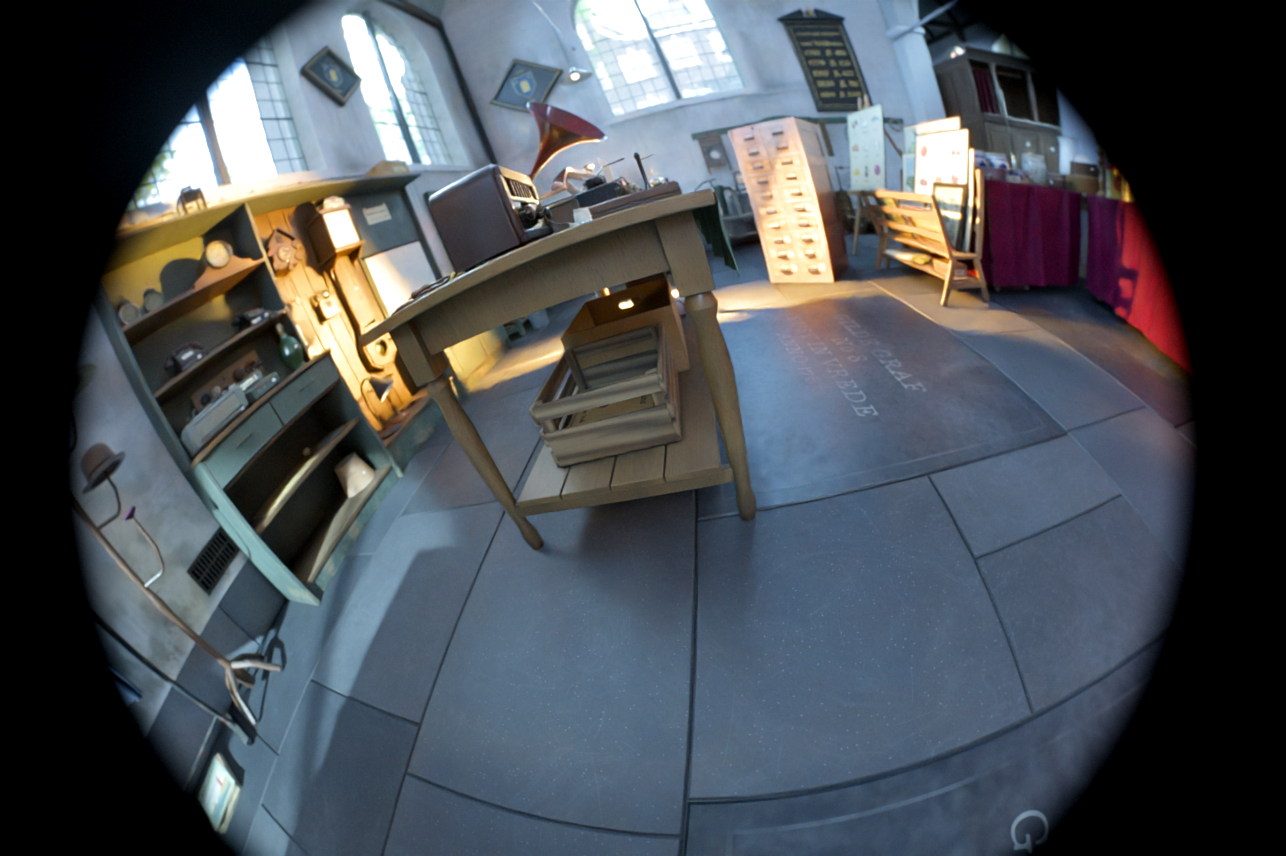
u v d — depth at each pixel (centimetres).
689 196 49.2
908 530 75.9
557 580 101.2
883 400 115.9
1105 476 51.1
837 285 223.6
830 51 245.5
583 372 131.7
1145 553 31.1
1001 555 58.3
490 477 97.3
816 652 63.7
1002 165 128.1
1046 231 113.1
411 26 196.8
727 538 95.0
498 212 57.2
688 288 63.7
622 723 64.4
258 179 108.7
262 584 120.8
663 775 53.3
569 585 98.6
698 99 332.0
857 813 35.4
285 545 138.6
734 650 70.7
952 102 218.0
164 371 75.6
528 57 296.7
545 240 55.3
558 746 62.8
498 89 324.6
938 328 142.3
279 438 144.8
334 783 55.4
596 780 55.1
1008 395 92.5
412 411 219.9
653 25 271.1
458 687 79.5
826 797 40.2
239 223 98.3
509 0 227.6
